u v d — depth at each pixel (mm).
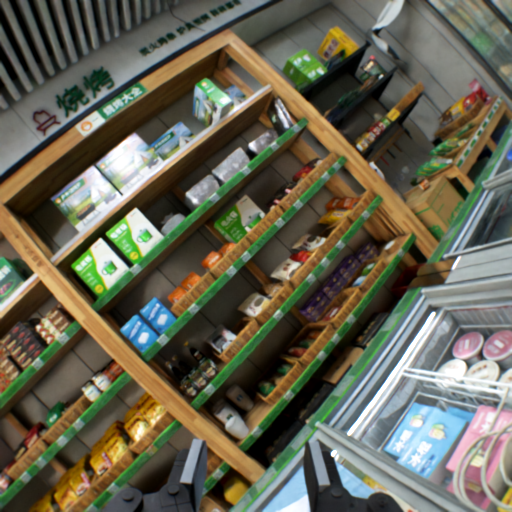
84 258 1852
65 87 1977
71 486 1713
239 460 1792
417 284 1137
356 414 906
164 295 2348
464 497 447
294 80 2839
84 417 1666
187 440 2187
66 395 2050
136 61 2135
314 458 151
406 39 3090
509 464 536
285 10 2803
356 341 2297
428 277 1110
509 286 762
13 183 1771
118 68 2093
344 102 2724
